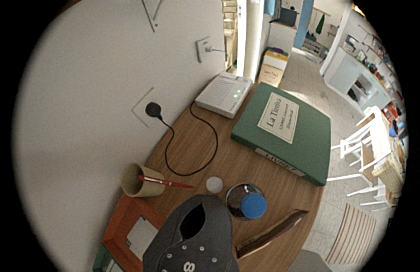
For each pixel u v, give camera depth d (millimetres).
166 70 255
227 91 357
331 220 562
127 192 195
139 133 275
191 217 101
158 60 217
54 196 70
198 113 377
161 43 193
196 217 108
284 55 1076
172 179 291
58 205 75
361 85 717
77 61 70
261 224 212
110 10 57
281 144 256
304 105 299
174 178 292
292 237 177
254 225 215
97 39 78
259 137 273
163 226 76
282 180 251
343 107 1112
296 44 2087
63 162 98
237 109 345
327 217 597
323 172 201
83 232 132
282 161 246
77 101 102
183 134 349
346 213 508
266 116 296
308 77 1496
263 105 315
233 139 315
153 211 238
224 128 339
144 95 235
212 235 68
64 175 100
